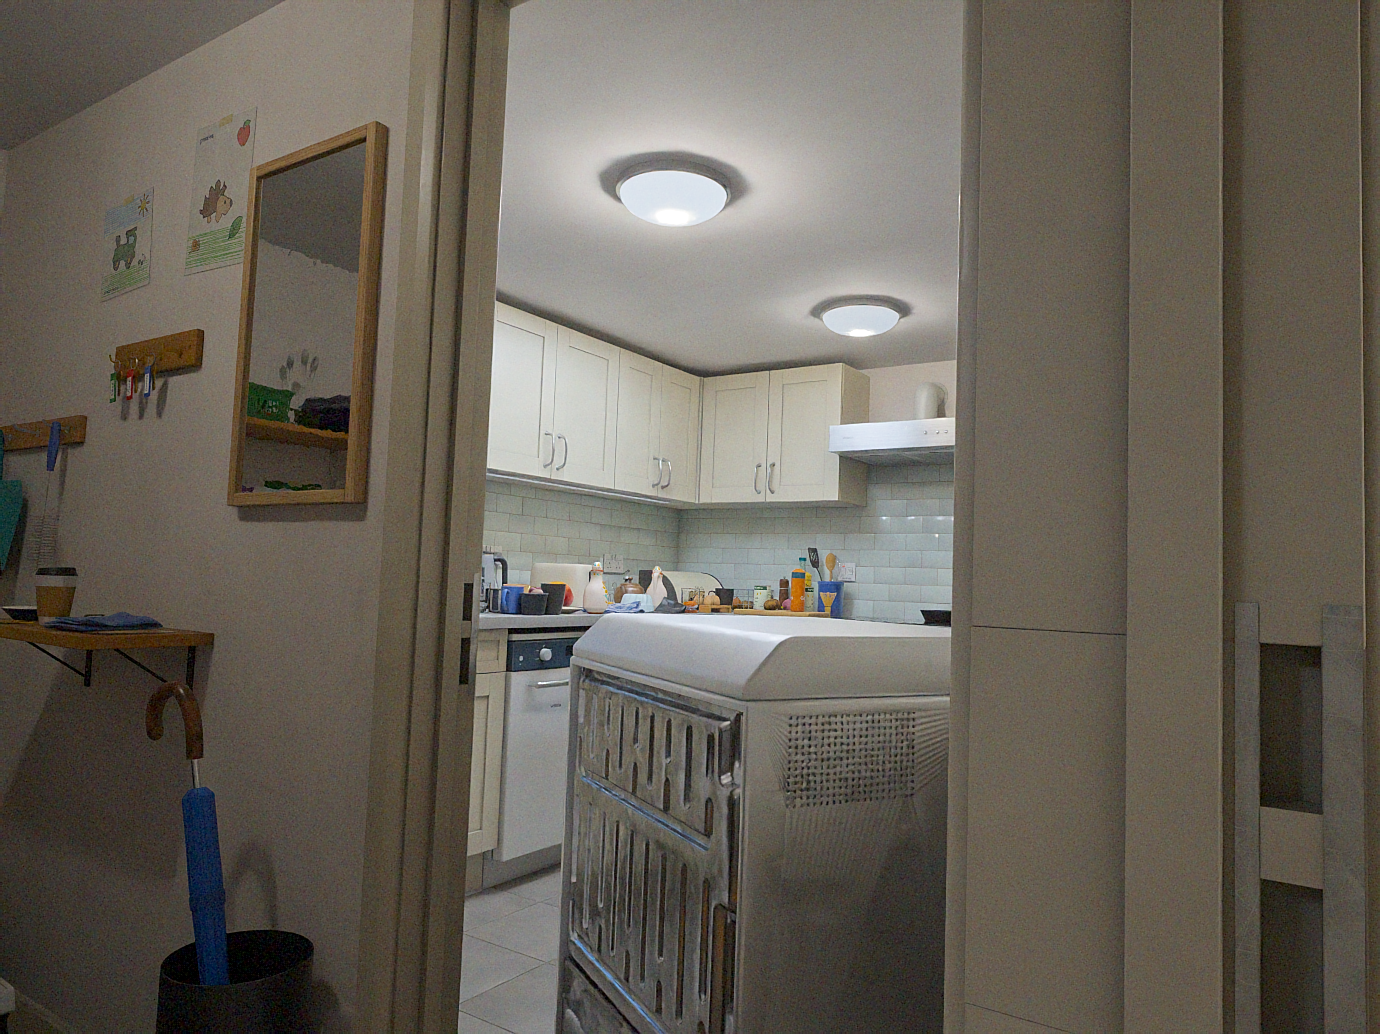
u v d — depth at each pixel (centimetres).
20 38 185.1
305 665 151.5
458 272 144.1
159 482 182.0
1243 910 33.9
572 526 419.2
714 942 134.1
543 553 403.4
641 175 230.8
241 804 158.6
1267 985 35.2
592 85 194.8
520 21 173.2
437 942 138.5
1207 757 33.9
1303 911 34.7
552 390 361.3
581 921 180.9
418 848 137.1
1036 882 38.0
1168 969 34.1
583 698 189.3
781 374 426.5
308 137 162.1
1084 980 36.7
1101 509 37.7
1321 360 33.9
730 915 133.1
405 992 135.0
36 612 180.2
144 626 165.1
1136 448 36.0
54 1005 190.1
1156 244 36.1
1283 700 35.6
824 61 182.7
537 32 176.5
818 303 339.0
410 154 143.4
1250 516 34.7
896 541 423.3
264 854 153.9
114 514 191.2
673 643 158.0
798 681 133.3
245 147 173.1
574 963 186.2
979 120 42.3
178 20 176.9
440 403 141.0
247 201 171.3
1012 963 38.3
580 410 376.5
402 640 136.7
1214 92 35.4
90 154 209.9
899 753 139.4
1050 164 39.8
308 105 162.9
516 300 349.1
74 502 201.7
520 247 292.5
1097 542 37.6
